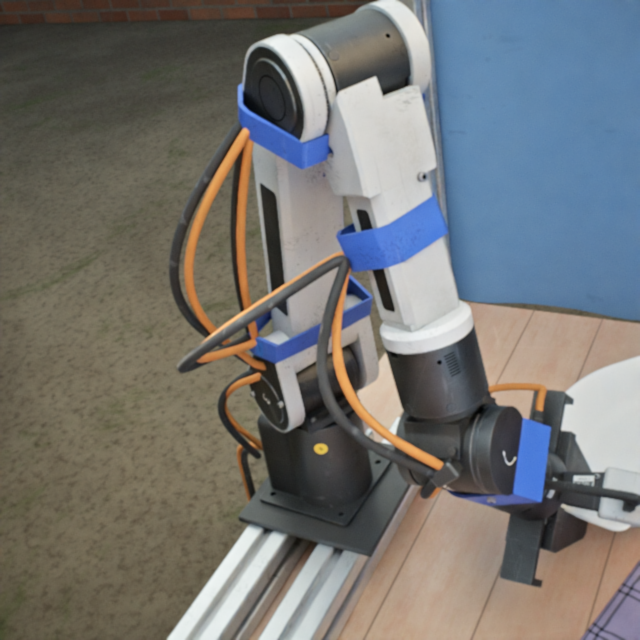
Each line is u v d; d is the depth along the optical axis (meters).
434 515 0.813
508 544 0.682
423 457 0.551
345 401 0.729
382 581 0.759
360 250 0.530
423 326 0.539
